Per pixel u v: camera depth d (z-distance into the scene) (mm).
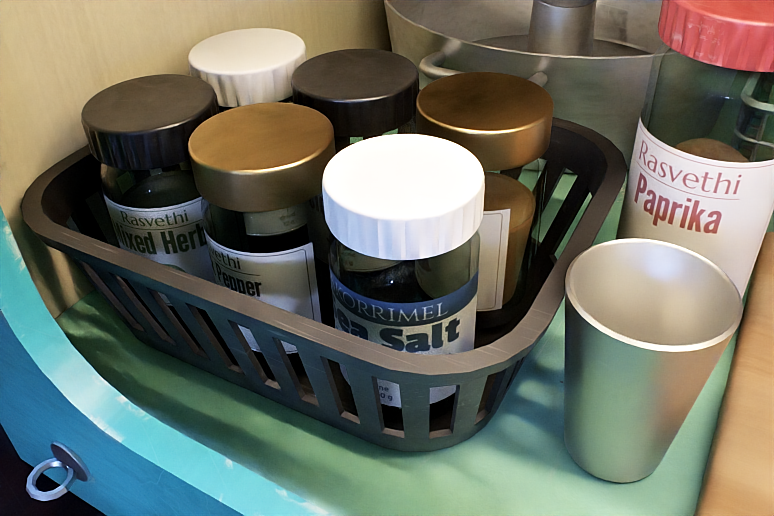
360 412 203
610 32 453
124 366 250
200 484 200
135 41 264
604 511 200
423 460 216
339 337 176
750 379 221
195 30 289
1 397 251
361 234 177
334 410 212
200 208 232
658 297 201
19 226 245
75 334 264
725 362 243
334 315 213
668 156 208
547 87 306
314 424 228
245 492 197
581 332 177
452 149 196
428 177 185
